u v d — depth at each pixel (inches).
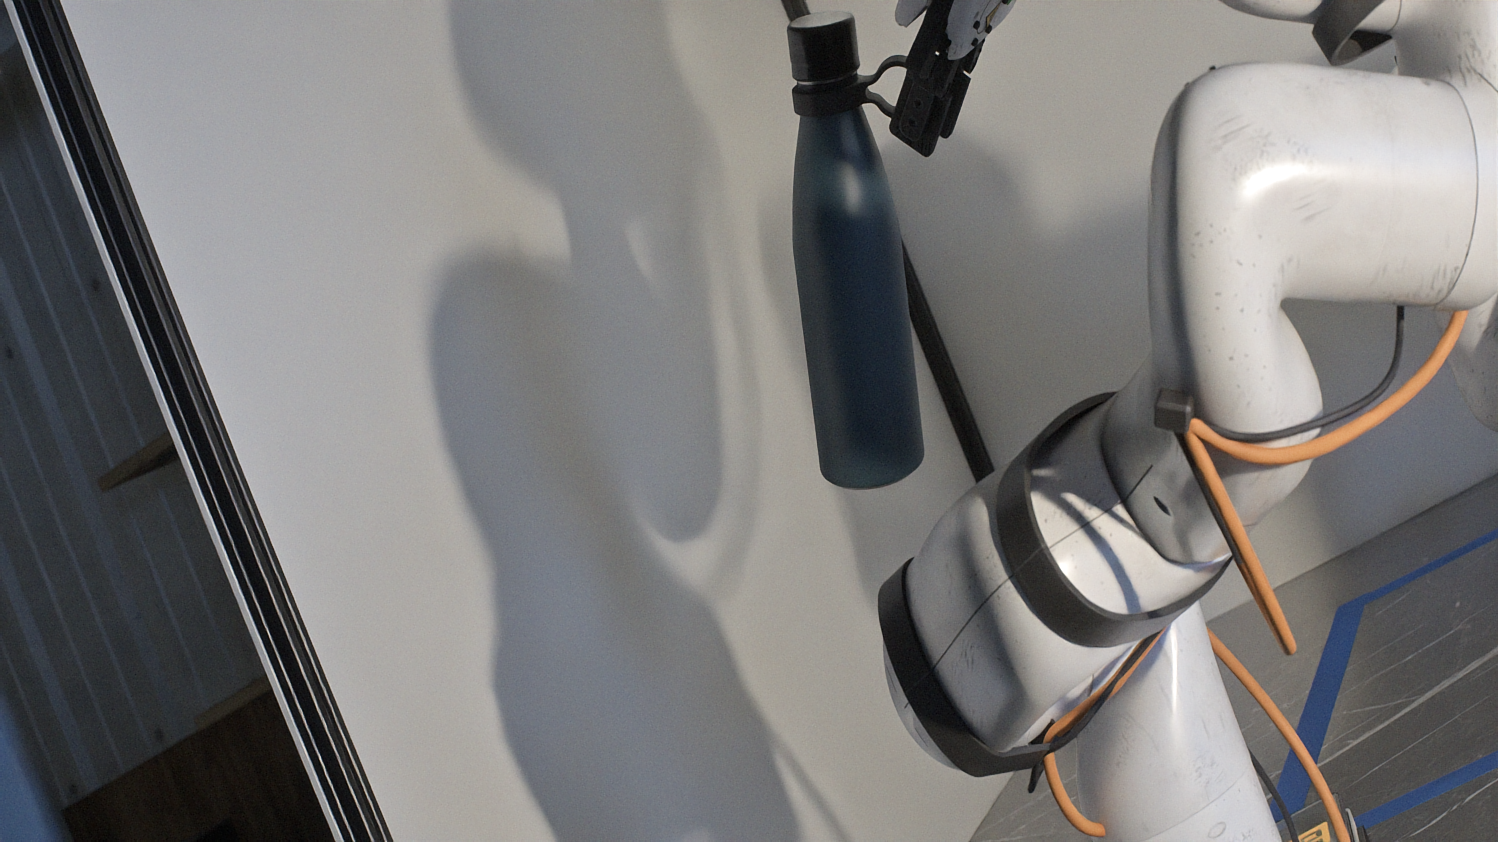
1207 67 92.02
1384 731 67.44
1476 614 73.31
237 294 55.63
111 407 144.54
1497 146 36.66
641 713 66.00
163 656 146.37
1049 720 45.61
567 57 76.93
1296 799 66.23
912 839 79.49
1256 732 75.58
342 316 59.44
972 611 41.67
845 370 57.58
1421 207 36.34
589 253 73.30
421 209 64.92
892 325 57.52
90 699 149.33
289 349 56.80
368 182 62.88
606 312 72.91
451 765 56.75
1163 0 92.23
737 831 68.57
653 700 66.88
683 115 83.92
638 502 70.35
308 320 57.99
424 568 58.76
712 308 80.21
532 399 66.78
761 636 74.61
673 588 70.41
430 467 60.68
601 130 77.29
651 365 74.43
